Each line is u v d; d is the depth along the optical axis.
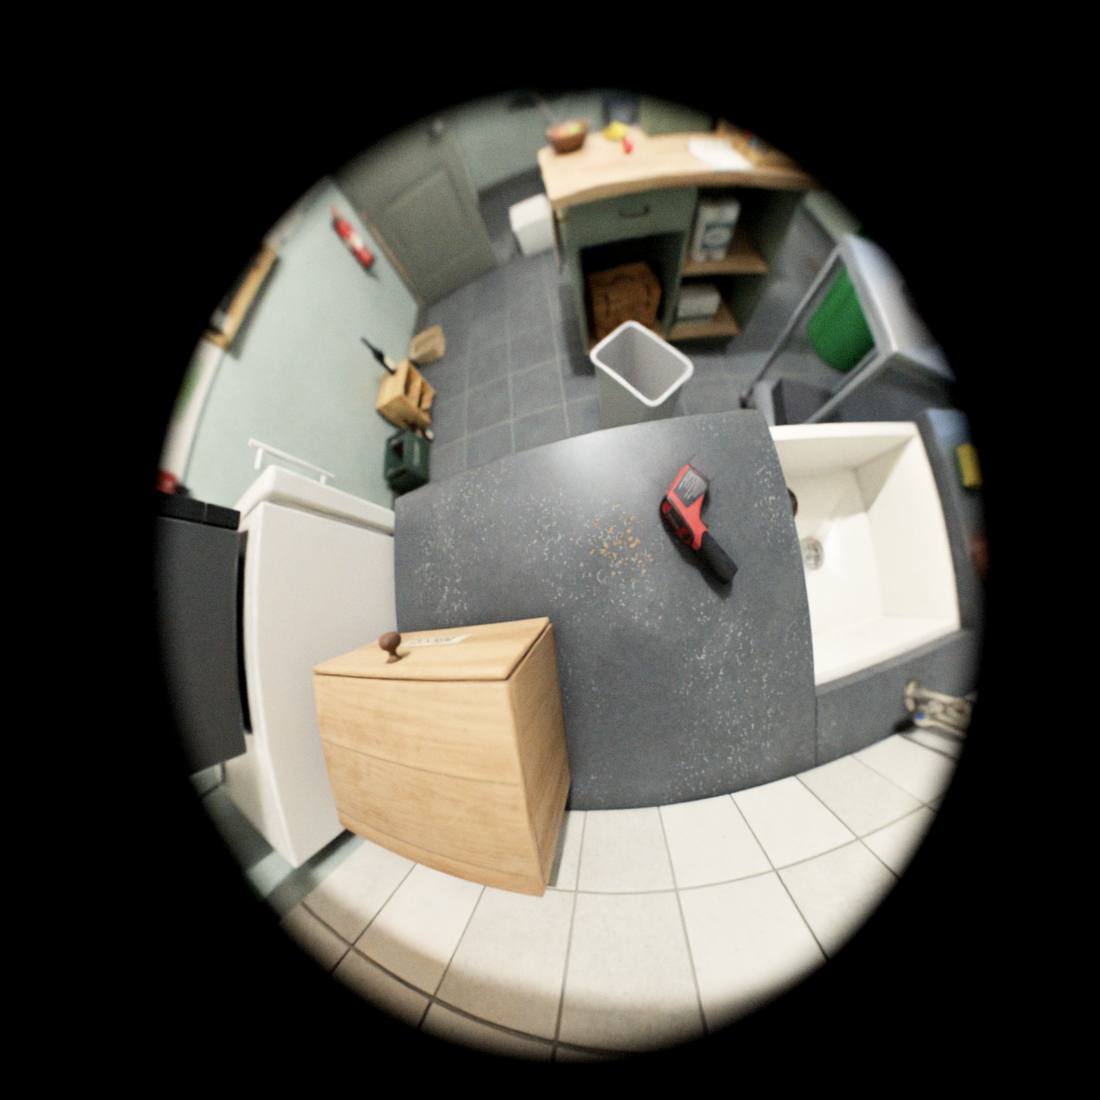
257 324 0.529
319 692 0.234
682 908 0.164
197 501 0.150
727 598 0.325
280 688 0.217
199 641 0.146
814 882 0.133
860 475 0.448
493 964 0.131
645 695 0.338
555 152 0.574
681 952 0.126
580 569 0.371
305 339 0.769
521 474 0.404
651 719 0.333
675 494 0.311
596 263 1.128
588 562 0.370
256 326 0.527
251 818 0.196
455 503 0.426
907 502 0.329
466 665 0.205
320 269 0.754
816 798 0.220
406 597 0.434
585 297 1.317
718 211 0.589
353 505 0.380
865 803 0.174
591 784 0.340
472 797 0.182
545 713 0.270
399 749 0.201
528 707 0.222
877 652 0.285
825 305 0.885
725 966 0.104
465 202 1.125
